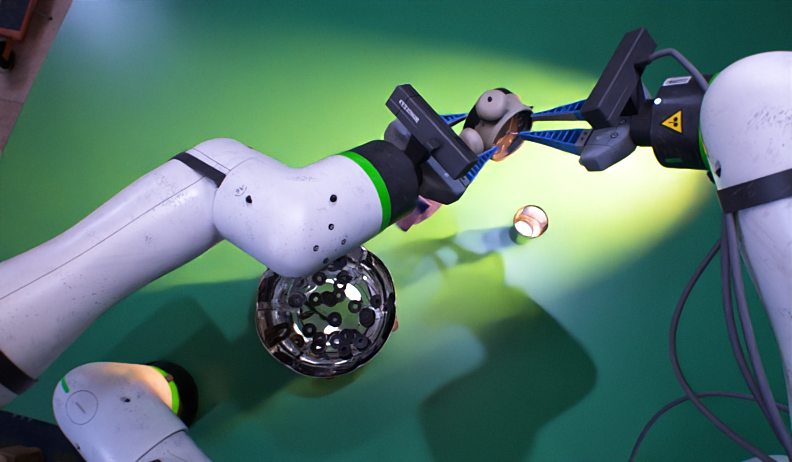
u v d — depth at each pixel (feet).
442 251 3.424
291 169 1.734
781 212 1.124
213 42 3.851
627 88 1.766
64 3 6.912
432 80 3.758
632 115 1.877
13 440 5.422
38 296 1.478
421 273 3.385
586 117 1.773
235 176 1.705
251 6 3.933
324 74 3.775
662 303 3.327
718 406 3.157
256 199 1.620
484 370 3.223
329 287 3.300
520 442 3.113
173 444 2.444
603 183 3.544
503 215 3.487
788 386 1.245
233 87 3.750
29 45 6.740
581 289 3.353
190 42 3.853
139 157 3.611
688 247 3.423
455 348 3.259
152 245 1.675
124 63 3.812
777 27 3.878
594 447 3.103
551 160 3.590
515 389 3.193
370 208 1.745
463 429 3.134
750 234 1.205
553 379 3.208
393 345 3.265
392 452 3.102
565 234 3.450
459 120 2.398
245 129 3.663
